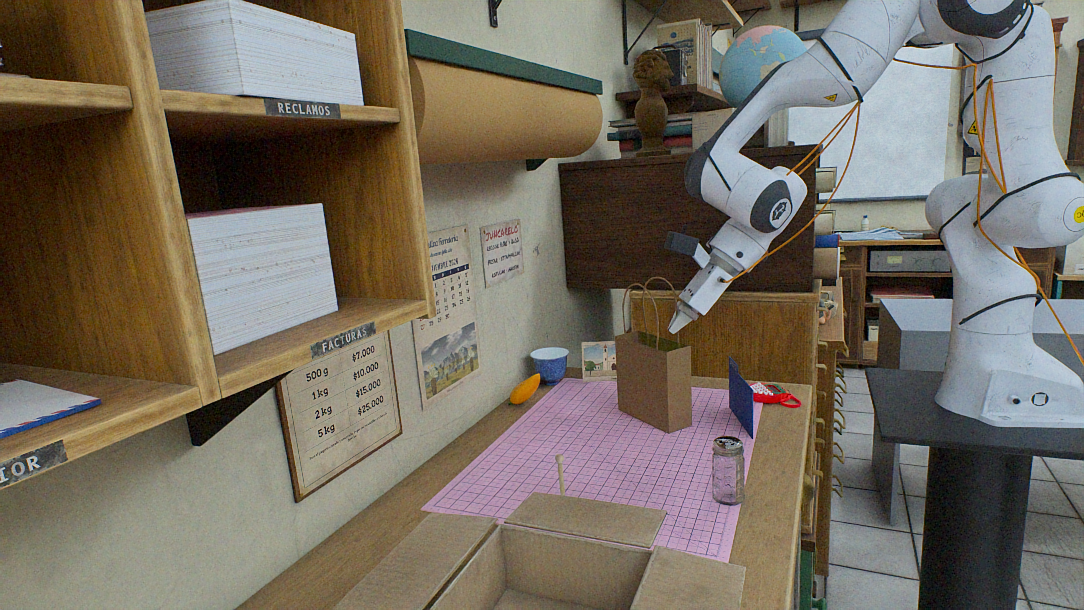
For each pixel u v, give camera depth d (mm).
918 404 1088
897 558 2144
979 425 992
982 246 1014
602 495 942
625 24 2033
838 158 4105
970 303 1007
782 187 986
